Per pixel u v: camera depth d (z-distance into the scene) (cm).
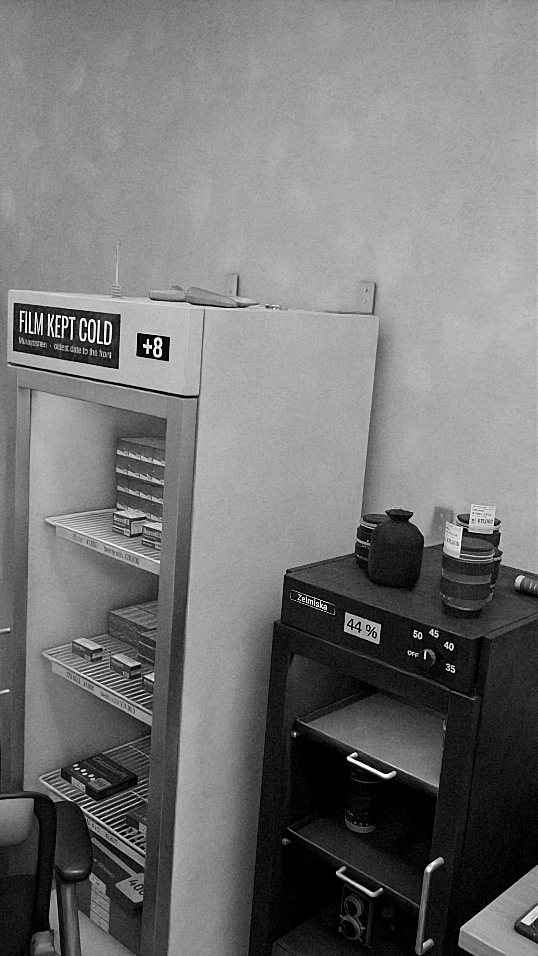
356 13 190.3
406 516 154.3
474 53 173.4
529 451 173.9
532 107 166.8
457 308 181.3
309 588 154.5
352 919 176.1
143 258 242.9
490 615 144.7
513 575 167.3
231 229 220.4
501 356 175.9
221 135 219.5
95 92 249.5
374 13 187.4
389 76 186.5
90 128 252.4
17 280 283.6
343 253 198.7
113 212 249.4
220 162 220.6
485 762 141.0
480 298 177.7
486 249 175.8
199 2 220.1
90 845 167.6
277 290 212.5
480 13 171.8
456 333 182.0
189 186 228.6
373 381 196.7
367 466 200.0
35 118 269.0
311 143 201.6
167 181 233.8
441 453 187.0
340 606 150.4
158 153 235.0
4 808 132.9
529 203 169.0
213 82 219.6
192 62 223.6
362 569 164.2
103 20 244.3
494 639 135.4
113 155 247.0
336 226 199.2
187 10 223.0
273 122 208.3
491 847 148.5
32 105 269.4
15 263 283.4
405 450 192.9
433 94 180.1
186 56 224.8
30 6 265.3
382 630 145.0
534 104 166.5
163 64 230.5
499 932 128.5
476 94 174.0
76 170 258.4
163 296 184.8
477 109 174.1
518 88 168.2
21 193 277.6
